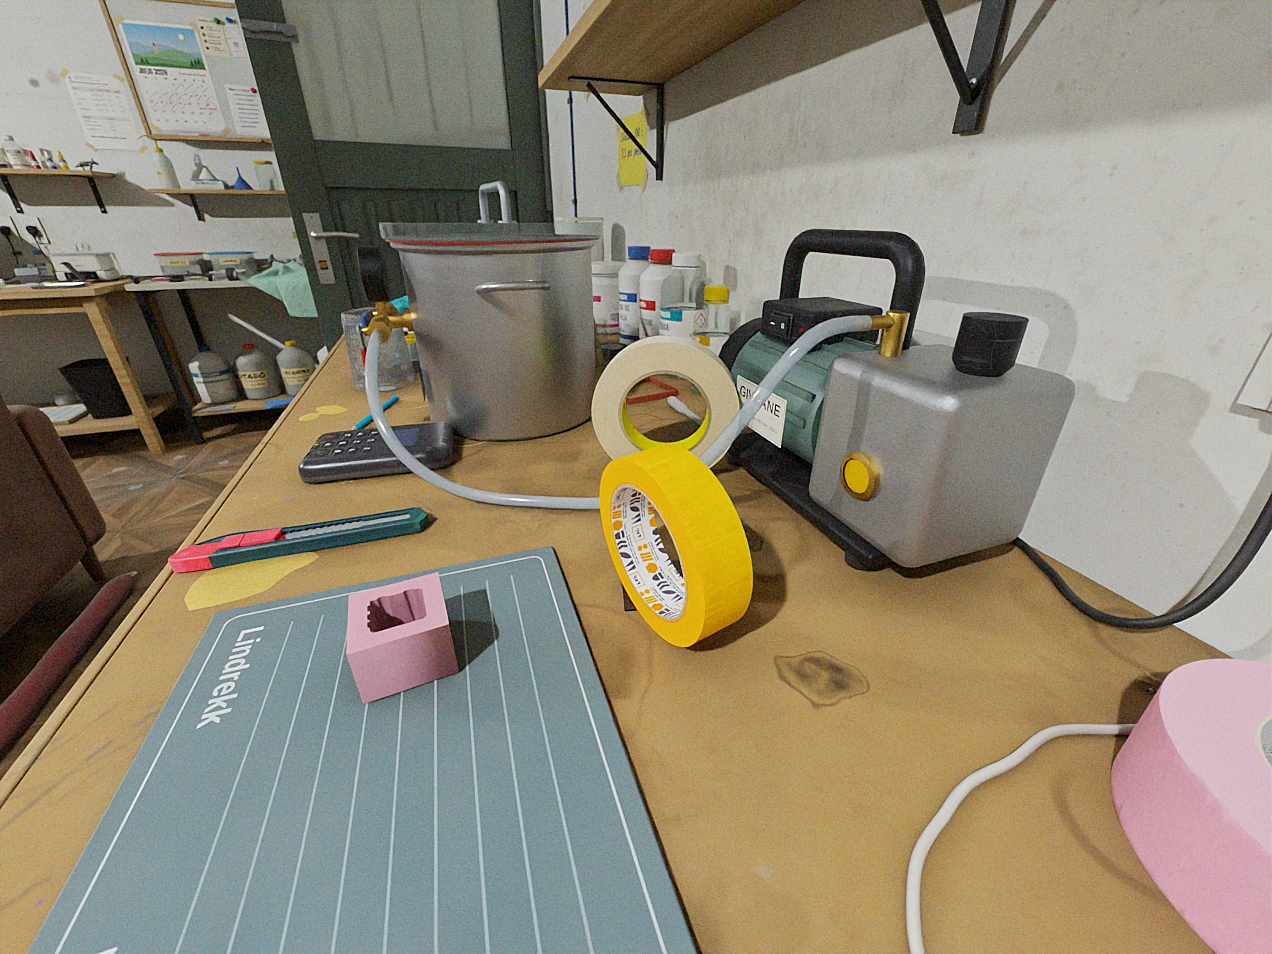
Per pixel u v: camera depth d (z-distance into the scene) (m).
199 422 2.964
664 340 0.424
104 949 0.169
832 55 0.501
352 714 0.249
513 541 0.388
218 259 2.751
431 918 0.177
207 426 2.908
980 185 0.384
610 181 1.167
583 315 0.558
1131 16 0.291
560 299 0.521
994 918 0.180
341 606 0.318
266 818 0.206
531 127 1.682
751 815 0.211
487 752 0.231
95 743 0.240
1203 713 0.199
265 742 0.236
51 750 0.237
